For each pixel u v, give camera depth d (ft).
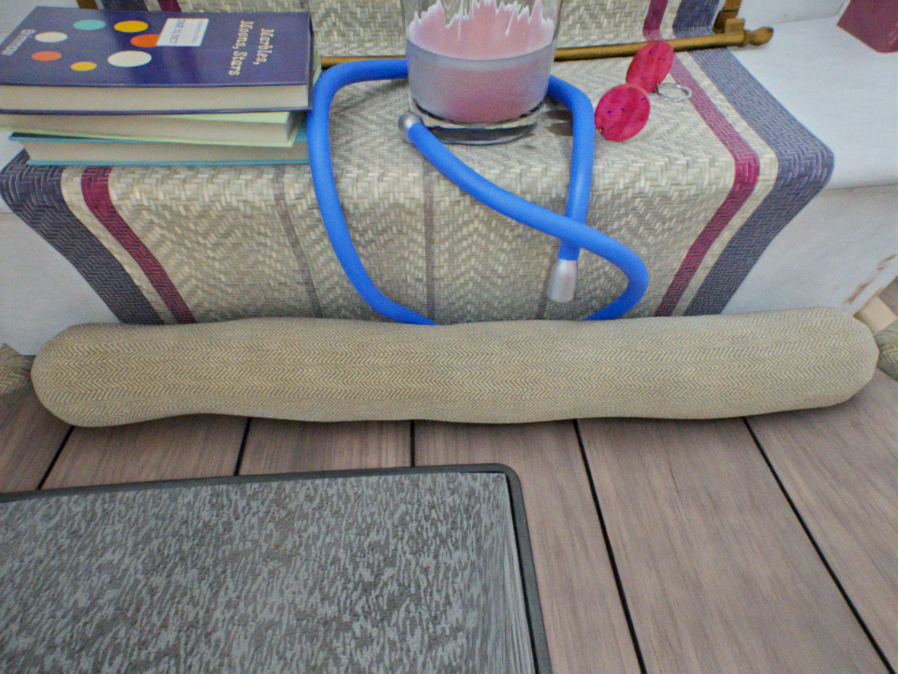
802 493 1.456
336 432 1.580
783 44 1.746
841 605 1.281
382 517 1.384
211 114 1.197
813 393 1.486
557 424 1.596
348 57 1.639
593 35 1.803
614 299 1.667
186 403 1.477
